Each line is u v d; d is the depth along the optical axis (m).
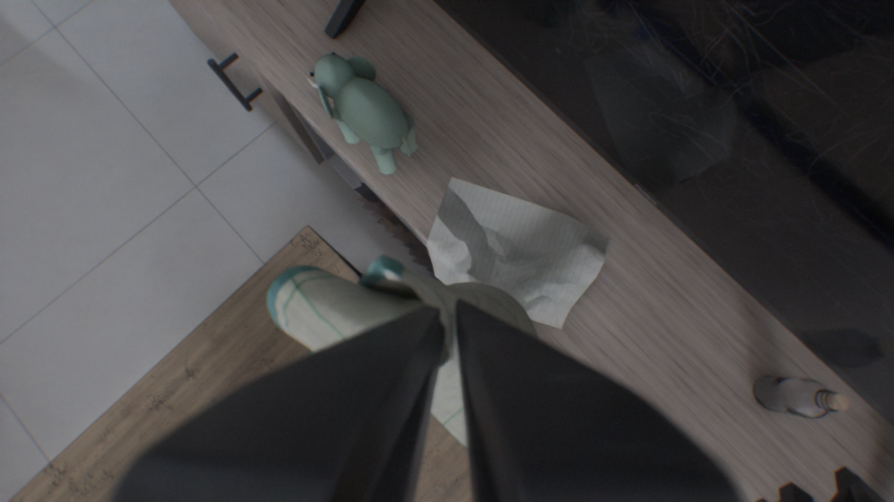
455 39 0.620
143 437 0.540
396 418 0.065
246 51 0.612
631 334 0.542
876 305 0.366
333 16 0.606
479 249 0.560
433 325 0.095
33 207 1.100
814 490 0.510
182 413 0.546
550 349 0.075
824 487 0.510
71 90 1.164
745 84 0.317
